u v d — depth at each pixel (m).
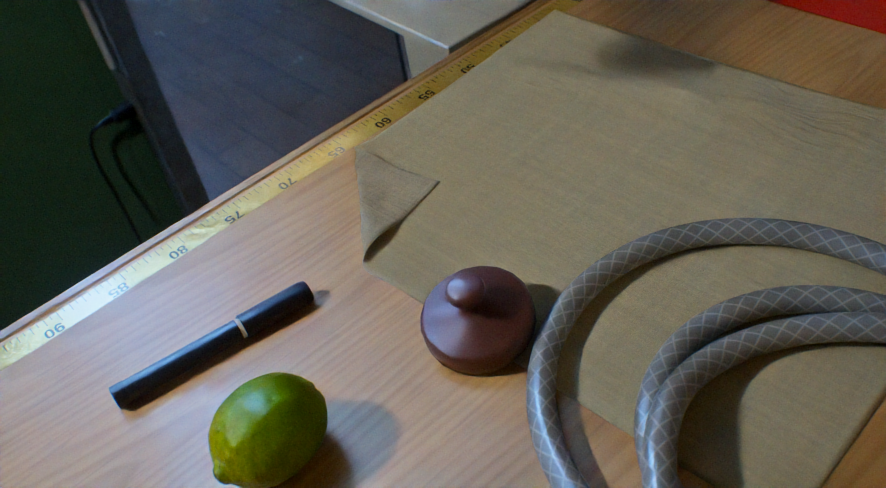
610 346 0.511
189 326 0.575
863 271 0.525
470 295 0.487
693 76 0.700
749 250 0.551
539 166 0.644
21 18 1.423
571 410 0.483
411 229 0.613
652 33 0.758
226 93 2.555
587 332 0.522
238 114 2.460
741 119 0.641
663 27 0.762
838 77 0.672
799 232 0.535
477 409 0.493
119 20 1.472
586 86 0.697
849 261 0.529
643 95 0.675
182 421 0.517
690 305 0.525
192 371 0.546
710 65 0.707
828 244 0.528
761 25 0.742
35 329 0.595
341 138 0.709
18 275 1.622
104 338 0.579
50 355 0.575
